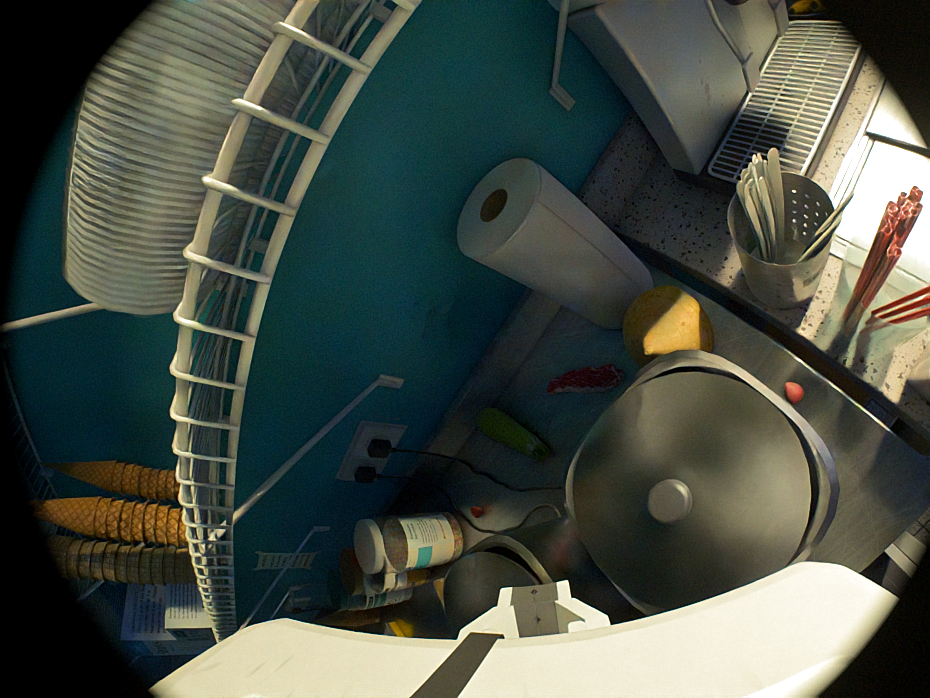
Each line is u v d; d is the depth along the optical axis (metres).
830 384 0.244
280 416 0.466
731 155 0.340
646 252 0.551
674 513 0.164
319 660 0.060
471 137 0.360
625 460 0.223
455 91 0.315
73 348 0.231
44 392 0.220
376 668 0.059
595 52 0.256
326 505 0.653
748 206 0.202
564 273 0.340
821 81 0.224
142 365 0.302
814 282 0.235
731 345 0.348
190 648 0.369
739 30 0.244
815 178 0.270
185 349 0.091
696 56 0.254
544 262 0.319
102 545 0.209
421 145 0.341
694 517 0.172
